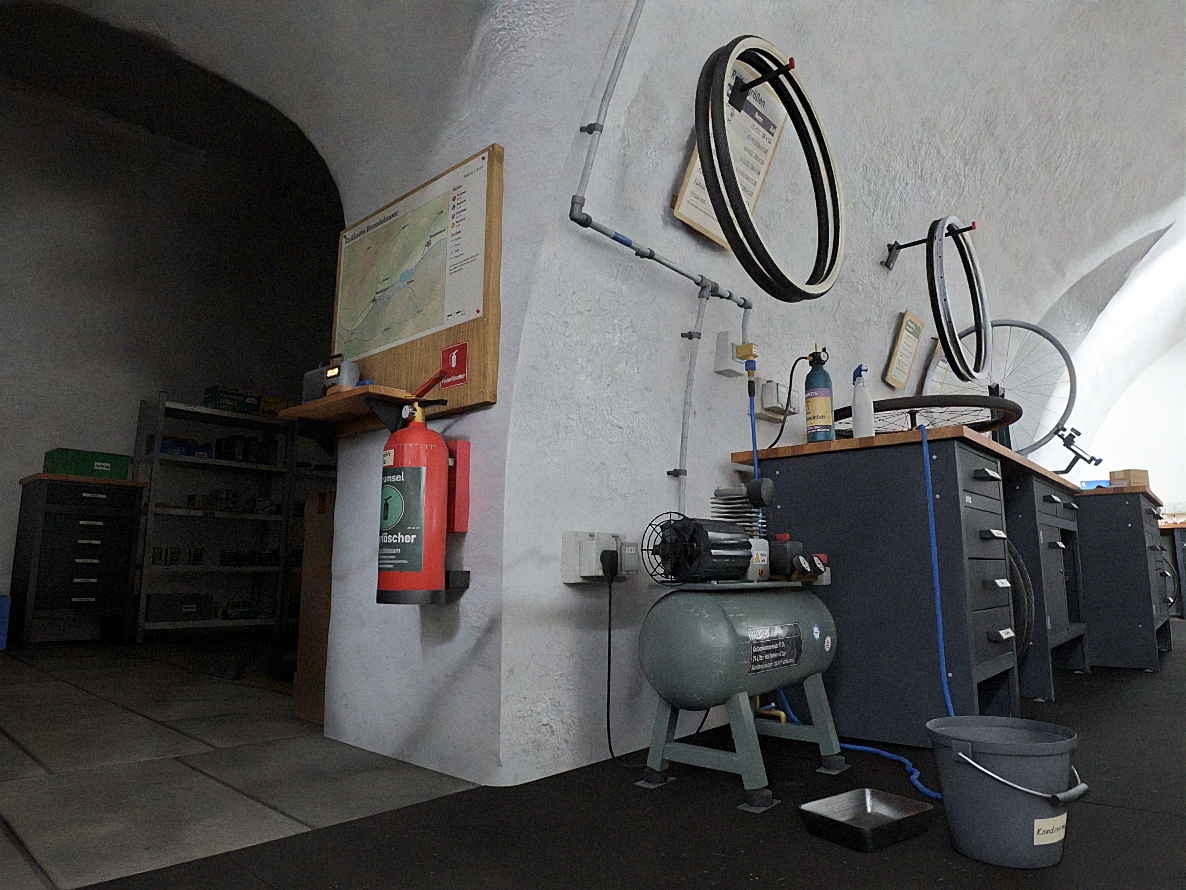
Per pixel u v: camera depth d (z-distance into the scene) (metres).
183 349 5.113
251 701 2.594
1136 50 3.136
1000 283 3.995
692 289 2.217
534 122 1.823
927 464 1.906
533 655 1.704
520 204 1.801
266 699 2.640
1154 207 4.457
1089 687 2.817
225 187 4.172
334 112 2.386
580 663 1.813
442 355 1.863
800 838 1.275
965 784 1.162
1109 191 4.055
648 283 2.052
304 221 4.595
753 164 2.183
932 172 2.976
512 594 1.670
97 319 4.662
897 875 1.106
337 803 1.465
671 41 1.862
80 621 4.646
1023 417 5.676
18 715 2.230
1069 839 1.229
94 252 4.365
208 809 1.407
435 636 1.799
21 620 4.024
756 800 1.441
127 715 2.289
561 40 1.807
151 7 2.412
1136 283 5.346
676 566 1.595
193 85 3.150
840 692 2.031
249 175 4.063
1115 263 5.109
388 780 1.636
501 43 1.897
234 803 1.449
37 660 3.564
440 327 1.886
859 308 3.025
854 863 1.158
